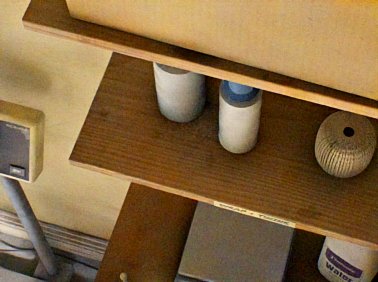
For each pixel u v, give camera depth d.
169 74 1.104
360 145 1.111
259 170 1.176
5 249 2.616
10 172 1.741
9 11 1.528
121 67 1.256
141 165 1.184
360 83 0.825
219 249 1.589
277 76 0.860
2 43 1.640
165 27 0.852
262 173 1.174
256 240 1.595
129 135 1.205
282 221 1.149
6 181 1.944
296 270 1.629
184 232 1.669
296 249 1.648
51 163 2.096
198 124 1.211
